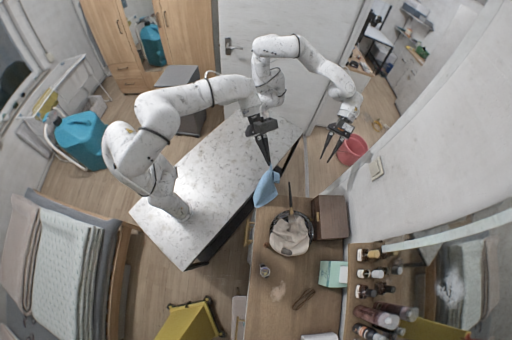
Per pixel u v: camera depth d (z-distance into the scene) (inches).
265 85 31.67
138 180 18.45
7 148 35.01
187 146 74.93
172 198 26.01
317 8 33.06
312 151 78.67
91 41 66.59
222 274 53.89
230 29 40.72
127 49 61.04
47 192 56.84
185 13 49.89
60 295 24.40
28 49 34.17
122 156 12.98
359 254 22.51
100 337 25.98
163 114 13.58
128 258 52.01
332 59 45.57
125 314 42.10
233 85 18.67
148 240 56.15
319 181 72.24
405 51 90.68
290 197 31.65
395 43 116.25
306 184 71.09
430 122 15.69
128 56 64.46
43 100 41.33
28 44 32.08
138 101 14.19
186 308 42.70
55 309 21.83
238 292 45.33
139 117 14.04
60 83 45.60
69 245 31.38
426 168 16.27
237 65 51.41
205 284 51.75
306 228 31.66
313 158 77.04
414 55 82.71
